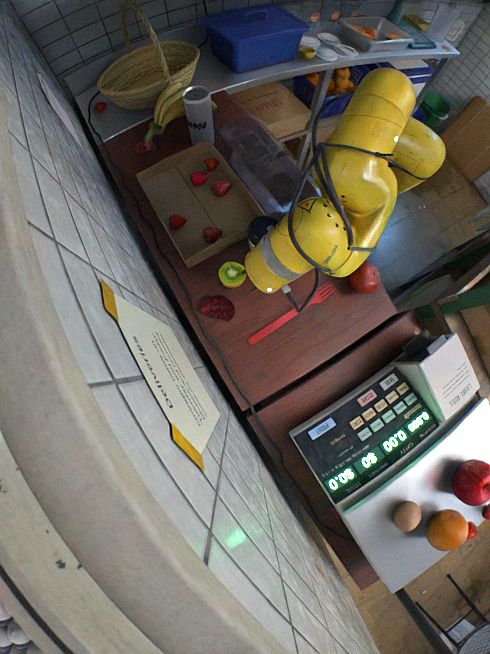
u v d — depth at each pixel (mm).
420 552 358
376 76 226
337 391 523
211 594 81
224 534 140
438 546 308
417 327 542
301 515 547
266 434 504
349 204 310
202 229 548
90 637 55
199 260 535
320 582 267
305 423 488
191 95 434
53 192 176
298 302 542
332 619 195
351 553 479
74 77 550
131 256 402
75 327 123
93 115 598
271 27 502
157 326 313
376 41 603
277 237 327
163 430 161
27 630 50
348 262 326
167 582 78
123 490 84
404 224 1497
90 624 59
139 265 434
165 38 575
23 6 305
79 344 119
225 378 522
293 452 507
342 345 534
